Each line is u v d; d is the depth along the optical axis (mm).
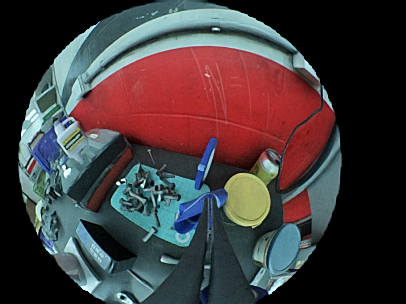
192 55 111
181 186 249
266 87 98
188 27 50
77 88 179
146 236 157
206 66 122
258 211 114
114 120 338
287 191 53
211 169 281
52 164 278
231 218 121
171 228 165
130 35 69
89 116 393
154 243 155
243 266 89
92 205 178
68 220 143
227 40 61
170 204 218
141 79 180
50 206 142
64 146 269
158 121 271
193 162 304
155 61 136
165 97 206
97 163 201
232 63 97
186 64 130
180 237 163
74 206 189
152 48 108
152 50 112
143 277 89
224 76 125
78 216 168
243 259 102
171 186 232
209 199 86
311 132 74
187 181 258
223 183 246
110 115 323
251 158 234
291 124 110
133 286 63
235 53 78
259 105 133
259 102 129
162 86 185
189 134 267
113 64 144
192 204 119
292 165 165
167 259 119
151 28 59
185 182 257
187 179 262
